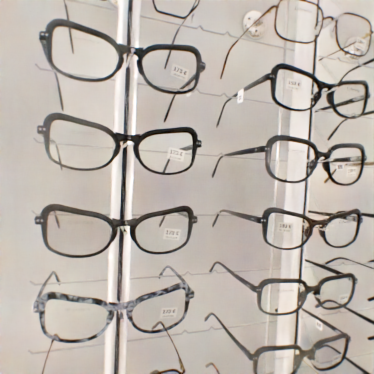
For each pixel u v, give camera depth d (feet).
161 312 0.858
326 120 1.680
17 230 1.208
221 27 1.442
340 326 1.806
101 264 1.324
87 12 1.245
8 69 1.165
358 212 1.080
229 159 1.498
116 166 0.869
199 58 0.867
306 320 1.718
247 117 1.517
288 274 1.116
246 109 1.512
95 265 1.316
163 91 0.832
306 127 1.072
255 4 1.494
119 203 0.872
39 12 1.188
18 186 1.200
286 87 0.953
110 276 0.889
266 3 1.514
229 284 1.540
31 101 1.197
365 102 1.081
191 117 1.420
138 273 1.381
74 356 1.310
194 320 1.488
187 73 0.852
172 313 0.876
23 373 1.247
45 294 0.769
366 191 1.809
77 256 0.783
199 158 1.446
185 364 1.486
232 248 1.534
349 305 1.819
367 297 1.864
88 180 1.286
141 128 1.346
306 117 1.071
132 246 1.365
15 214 1.203
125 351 0.917
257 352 0.990
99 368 1.349
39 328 1.257
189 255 1.459
